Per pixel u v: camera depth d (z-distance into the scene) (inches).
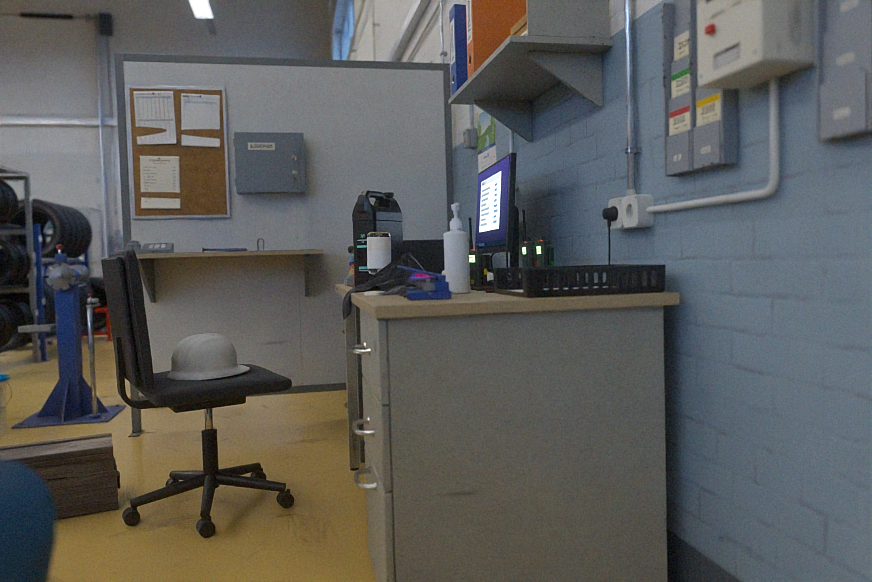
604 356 61.76
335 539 82.67
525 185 105.94
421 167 147.68
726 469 58.44
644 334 62.50
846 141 44.57
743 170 54.81
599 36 75.26
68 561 78.61
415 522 58.63
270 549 80.32
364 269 88.39
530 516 60.80
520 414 60.28
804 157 48.26
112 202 534.43
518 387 60.16
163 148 136.14
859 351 44.16
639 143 70.95
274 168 137.62
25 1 517.07
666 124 63.41
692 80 59.02
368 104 144.87
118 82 134.56
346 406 120.40
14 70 517.09
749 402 55.13
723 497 59.00
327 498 97.00
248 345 141.42
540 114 98.52
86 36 526.60
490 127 122.72
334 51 527.26
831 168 45.89
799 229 48.99
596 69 78.33
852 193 44.25
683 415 64.69
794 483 50.43
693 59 58.97
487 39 89.41
